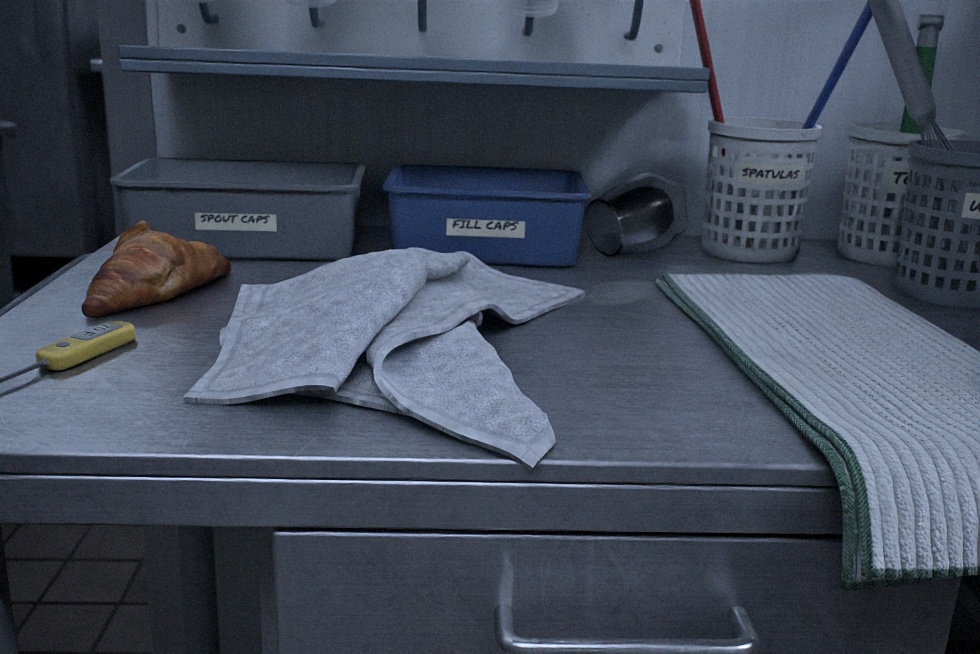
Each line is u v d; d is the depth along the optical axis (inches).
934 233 34.25
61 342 25.81
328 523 21.72
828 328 30.37
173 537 48.81
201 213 35.96
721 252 40.06
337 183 41.26
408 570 22.27
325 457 21.26
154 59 36.08
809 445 22.81
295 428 22.58
